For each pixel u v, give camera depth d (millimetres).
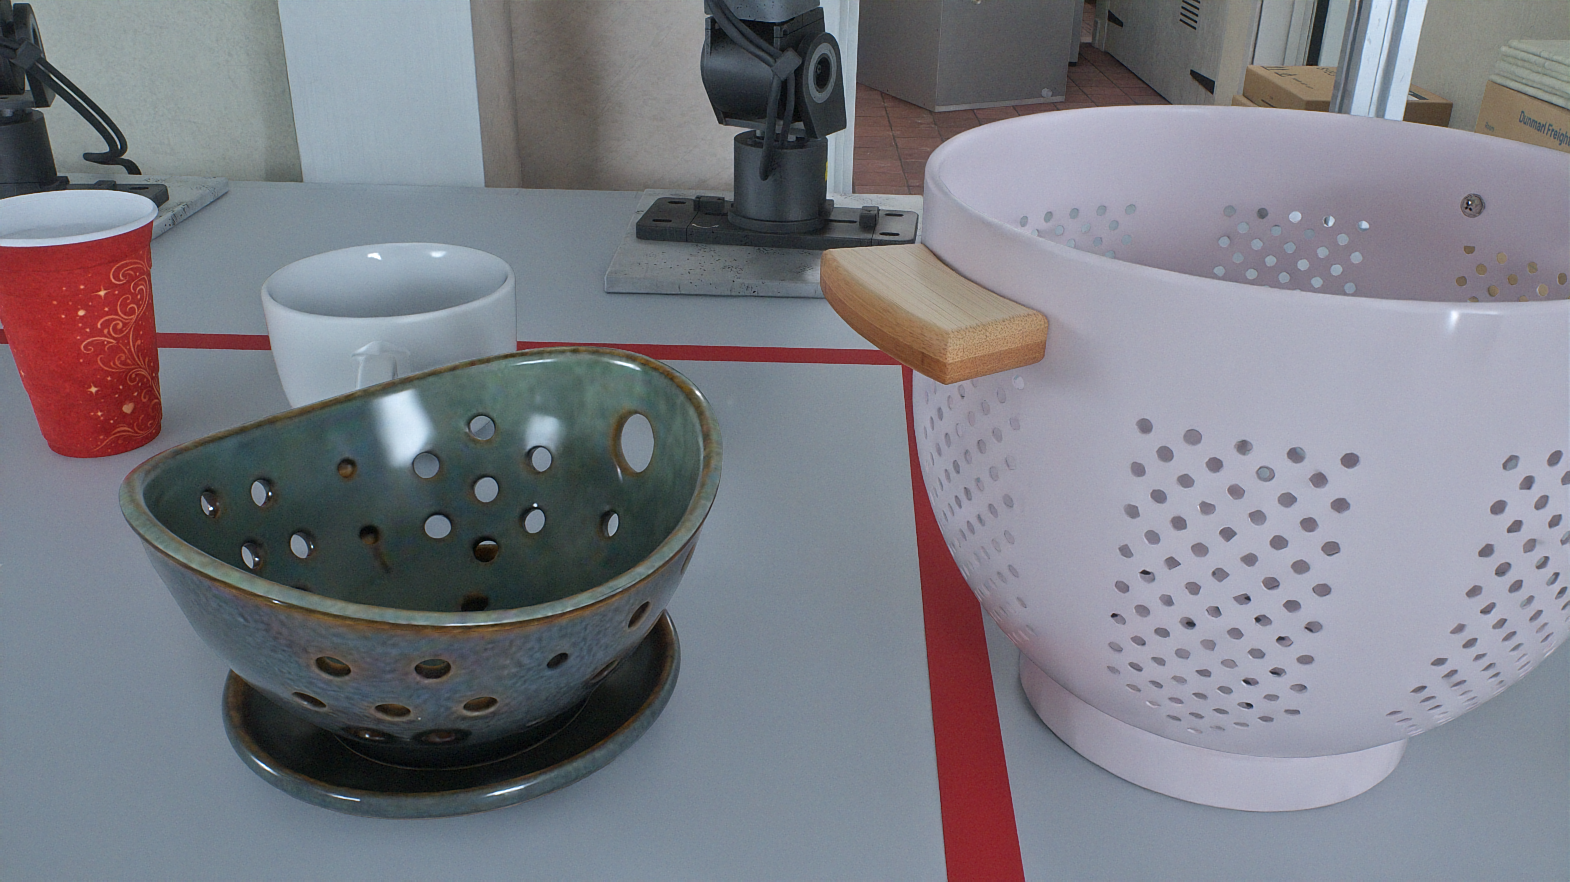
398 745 401
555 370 496
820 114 869
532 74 1216
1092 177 505
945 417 394
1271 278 522
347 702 371
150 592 523
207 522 433
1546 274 453
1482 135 461
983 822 413
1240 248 521
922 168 4076
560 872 391
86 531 565
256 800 417
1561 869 401
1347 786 422
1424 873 398
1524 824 419
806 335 788
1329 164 498
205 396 692
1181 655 462
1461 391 310
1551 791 433
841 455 644
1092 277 330
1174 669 365
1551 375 311
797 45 851
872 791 426
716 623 511
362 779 417
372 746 420
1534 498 326
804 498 604
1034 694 462
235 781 424
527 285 859
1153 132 501
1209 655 356
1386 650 344
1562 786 435
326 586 470
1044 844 406
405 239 942
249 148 1246
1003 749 445
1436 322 303
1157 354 326
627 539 478
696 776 430
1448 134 469
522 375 500
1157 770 423
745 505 597
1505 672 364
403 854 397
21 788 420
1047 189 498
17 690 465
